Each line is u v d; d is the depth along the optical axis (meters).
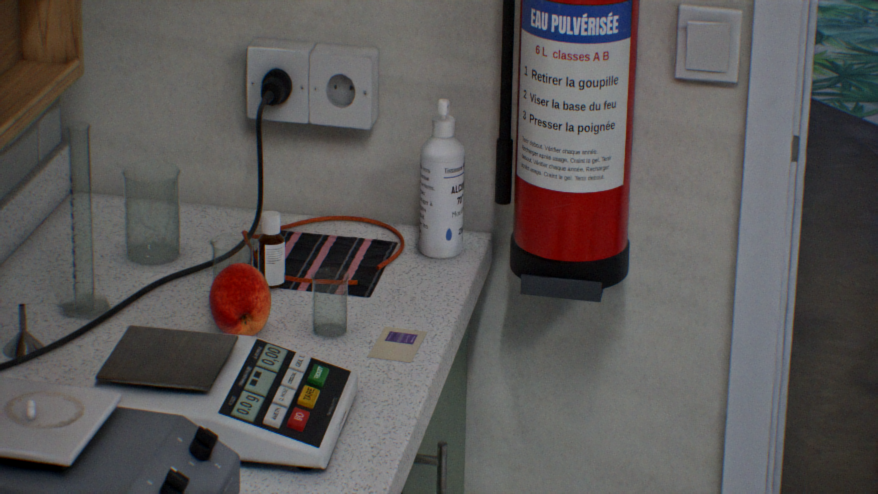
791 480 4.172
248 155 2.715
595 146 2.453
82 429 1.931
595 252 2.497
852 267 5.186
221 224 2.678
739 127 2.587
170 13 2.676
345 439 2.153
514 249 2.539
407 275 2.546
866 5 7.358
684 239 2.643
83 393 1.998
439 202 2.571
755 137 2.574
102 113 2.735
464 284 2.527
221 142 2.717
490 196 2.672
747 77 2.566
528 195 2.498
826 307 4.957
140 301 2.452
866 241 5.346
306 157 2.702
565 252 2.492
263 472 2.083
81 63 2.558
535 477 2.779
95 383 2.131
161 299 2.459
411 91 2.649
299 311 2.440
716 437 2.715
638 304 2.680
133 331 2.214
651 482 2.751
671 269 2.658
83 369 2.282
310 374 2.194
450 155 2.556
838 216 5.500
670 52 2.574
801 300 4.990
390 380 2.281
